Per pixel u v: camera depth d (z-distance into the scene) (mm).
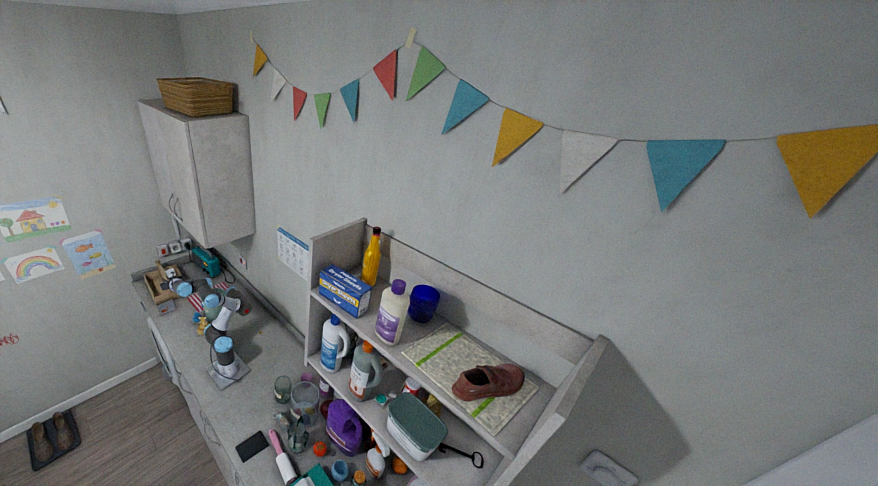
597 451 785
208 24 1550
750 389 560
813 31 413
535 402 784
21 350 2045
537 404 779
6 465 2100
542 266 753
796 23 420
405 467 1293
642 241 605
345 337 1132
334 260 1129
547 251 735
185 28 1748
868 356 459
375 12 868
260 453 1364
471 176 813
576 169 639
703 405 614
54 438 2247
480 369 791
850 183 427
